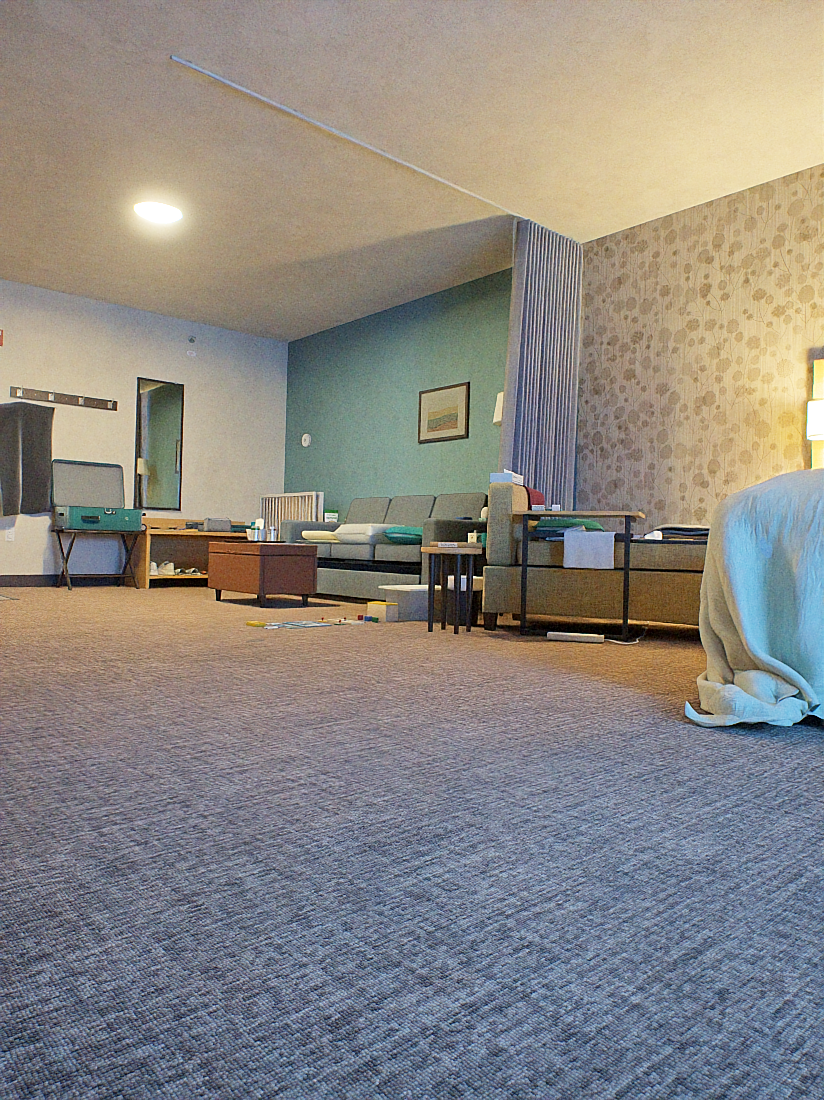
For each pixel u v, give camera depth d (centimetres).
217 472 773.2
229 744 168.5
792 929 91.5
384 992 76.7
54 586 668.3
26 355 653.6
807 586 205.2
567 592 393.9
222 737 174.3
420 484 658.4
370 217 502.2
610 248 517.9
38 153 427.1
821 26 307.0
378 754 163.7
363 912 93.3
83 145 417.3
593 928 90.8
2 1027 69.3
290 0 300.9
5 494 632.1
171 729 180.2
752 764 163.0
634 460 500.3
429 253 562.0
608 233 517.5
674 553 376.3
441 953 84.4
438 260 575.4
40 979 77.1
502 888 100.9
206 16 311.3
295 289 650.2
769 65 333.0
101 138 409.6
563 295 513.1
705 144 400.1
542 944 86.8
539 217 495.3
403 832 119.7
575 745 175.4
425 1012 73.5
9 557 647.0
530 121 383.2
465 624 427.9
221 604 529.8
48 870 102.4
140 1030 69.6
